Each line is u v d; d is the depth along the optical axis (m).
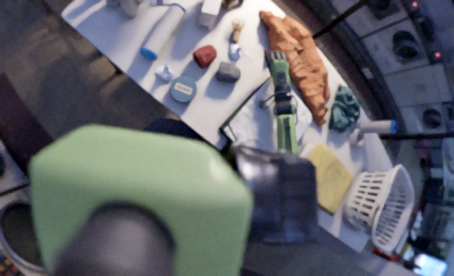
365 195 0.795
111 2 0.501
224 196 0.126
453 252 1.891
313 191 0.193
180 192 0.116
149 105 1.383
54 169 0.087
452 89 1.180
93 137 0.116
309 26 1.911
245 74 0.716
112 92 1.280
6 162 0.762
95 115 1.236
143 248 0.068
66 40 1.092
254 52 0.728
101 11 0.519
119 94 1.300
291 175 0.190
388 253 1.100
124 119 1.319
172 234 0.111
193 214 0.117
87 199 0.094
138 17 0.574
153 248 0.077
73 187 0.091
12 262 0.331
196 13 0.648
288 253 1.826
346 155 0.911
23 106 0.958
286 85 0.610
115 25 0.546
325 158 0.701
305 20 1.894
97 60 1.220
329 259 2.080
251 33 0.724
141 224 0.090
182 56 0.637
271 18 0.681
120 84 1.300
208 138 0.671
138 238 0.075
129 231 0.075
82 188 0.093
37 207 0.078
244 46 0.714
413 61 1.453
